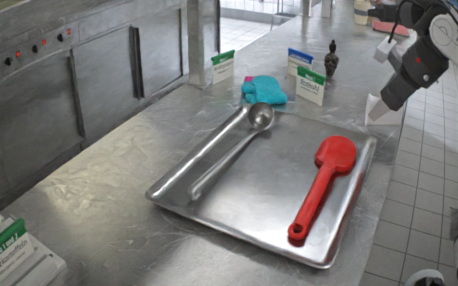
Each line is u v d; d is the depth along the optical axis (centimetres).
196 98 107.8
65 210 67.1
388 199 213.6
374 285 161.2
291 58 121.5
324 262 57.1
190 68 112.8
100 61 228.8
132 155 83.3
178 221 66.0
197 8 102.9
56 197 70.1
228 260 58.7
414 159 249.1
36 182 209.7
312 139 89.1
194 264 57.8
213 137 87.8
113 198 70.7
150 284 54.1
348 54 143.9
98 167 79.2
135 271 56.1
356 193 70.5
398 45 160.0
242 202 70.2
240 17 554.6
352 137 89.0
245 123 95.2
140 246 60.7
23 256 51.9
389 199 213.6
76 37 205.7
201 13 105.0
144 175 77.2
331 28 176.6
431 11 65.9
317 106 104.4
